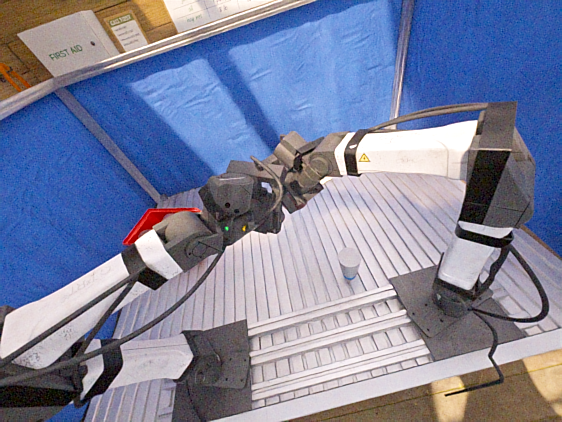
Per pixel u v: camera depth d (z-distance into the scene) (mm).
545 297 316
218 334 621
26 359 241
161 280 313
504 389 964
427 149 291
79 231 741
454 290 437
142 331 273
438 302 525
